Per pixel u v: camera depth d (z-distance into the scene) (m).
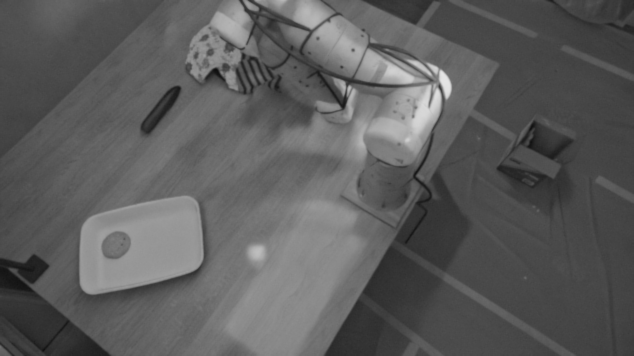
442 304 1.911
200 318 1.072
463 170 2.164
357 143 1.250
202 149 1.265
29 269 1.113
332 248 1.129
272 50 0.878
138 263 1.127
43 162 1.270
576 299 1.896
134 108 1.333
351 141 1.254
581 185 2.105
